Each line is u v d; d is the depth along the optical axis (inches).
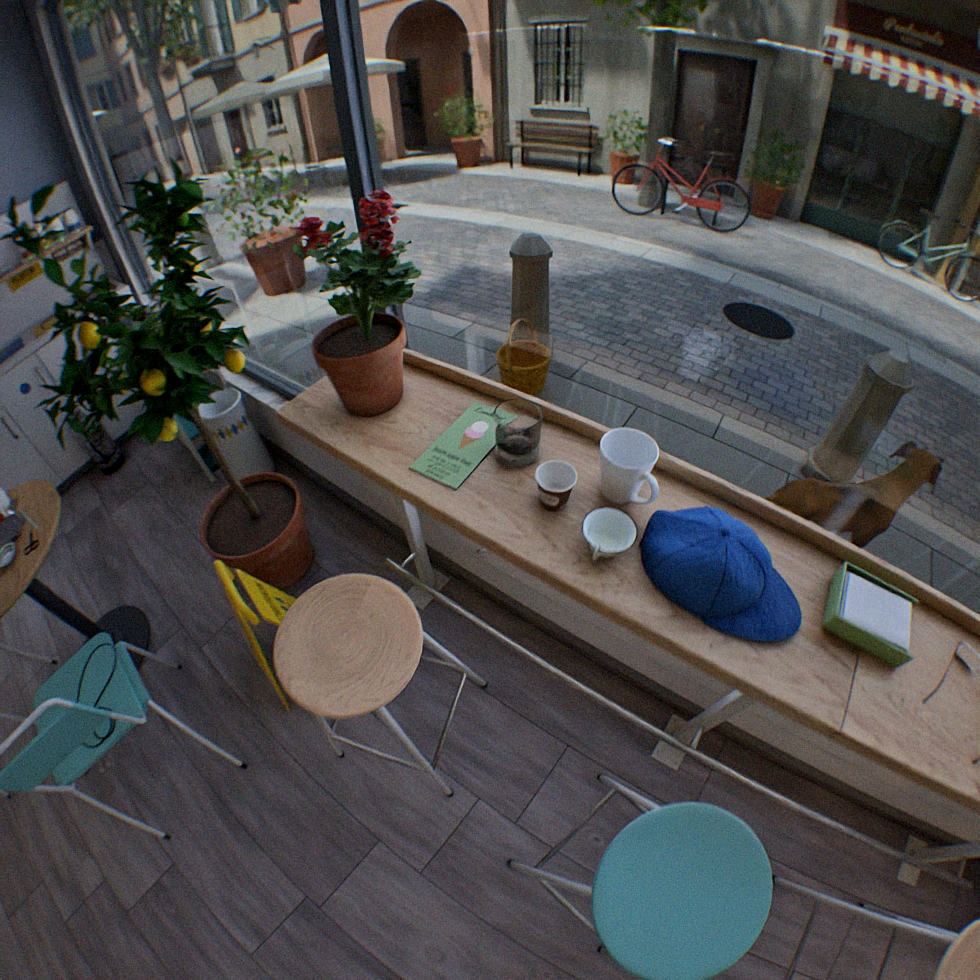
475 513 27.92
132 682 40.83
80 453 85.64
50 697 37.81
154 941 32.93
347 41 23.66
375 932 37.78
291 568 65.70
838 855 38.24
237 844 43.61
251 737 53.29
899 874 33.92
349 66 25.19
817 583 23.28
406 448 31.98
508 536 26.70
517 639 62.71
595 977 33.58
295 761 51.48
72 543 75.94
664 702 55.31
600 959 35.01
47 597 47.25
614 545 25.54
